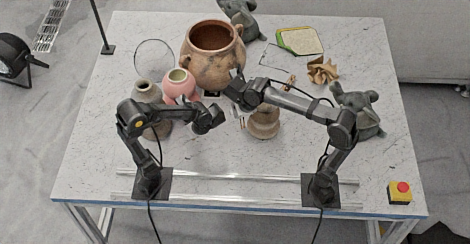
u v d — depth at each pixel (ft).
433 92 9.372
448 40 8.093
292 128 5.789
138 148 4.456
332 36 6.861
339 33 6.901
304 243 7.384
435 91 9.389
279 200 5.091
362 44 6.742
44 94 9.487
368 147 5.590
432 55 8.419
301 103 4.131
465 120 8.908
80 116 5.960
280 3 7.616
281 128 5.791
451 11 7.561
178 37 6.895
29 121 9.044
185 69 5.656
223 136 5.725
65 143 8.696
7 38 8.972
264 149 5.593
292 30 6.914
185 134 5.753
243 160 5.497
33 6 11.328
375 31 6.918
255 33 6.625
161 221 7.660
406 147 5.583
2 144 8.702
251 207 5.110
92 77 6.397
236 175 5.304
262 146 5.621
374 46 6.712
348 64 6.487
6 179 8.216
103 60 6.607
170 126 5.645
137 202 5.176
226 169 5.421
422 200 5.130
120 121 4.166
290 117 5.900
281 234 7.486
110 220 6.957
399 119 5.855
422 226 7.540
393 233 5.618
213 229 7.557
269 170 5.404
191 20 7.139
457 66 8.622
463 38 8.035
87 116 5.958
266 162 5.475
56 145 8.669
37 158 8.490
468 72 8.740
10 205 7.888
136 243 7.424
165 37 6.899
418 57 8.481
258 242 7.406
